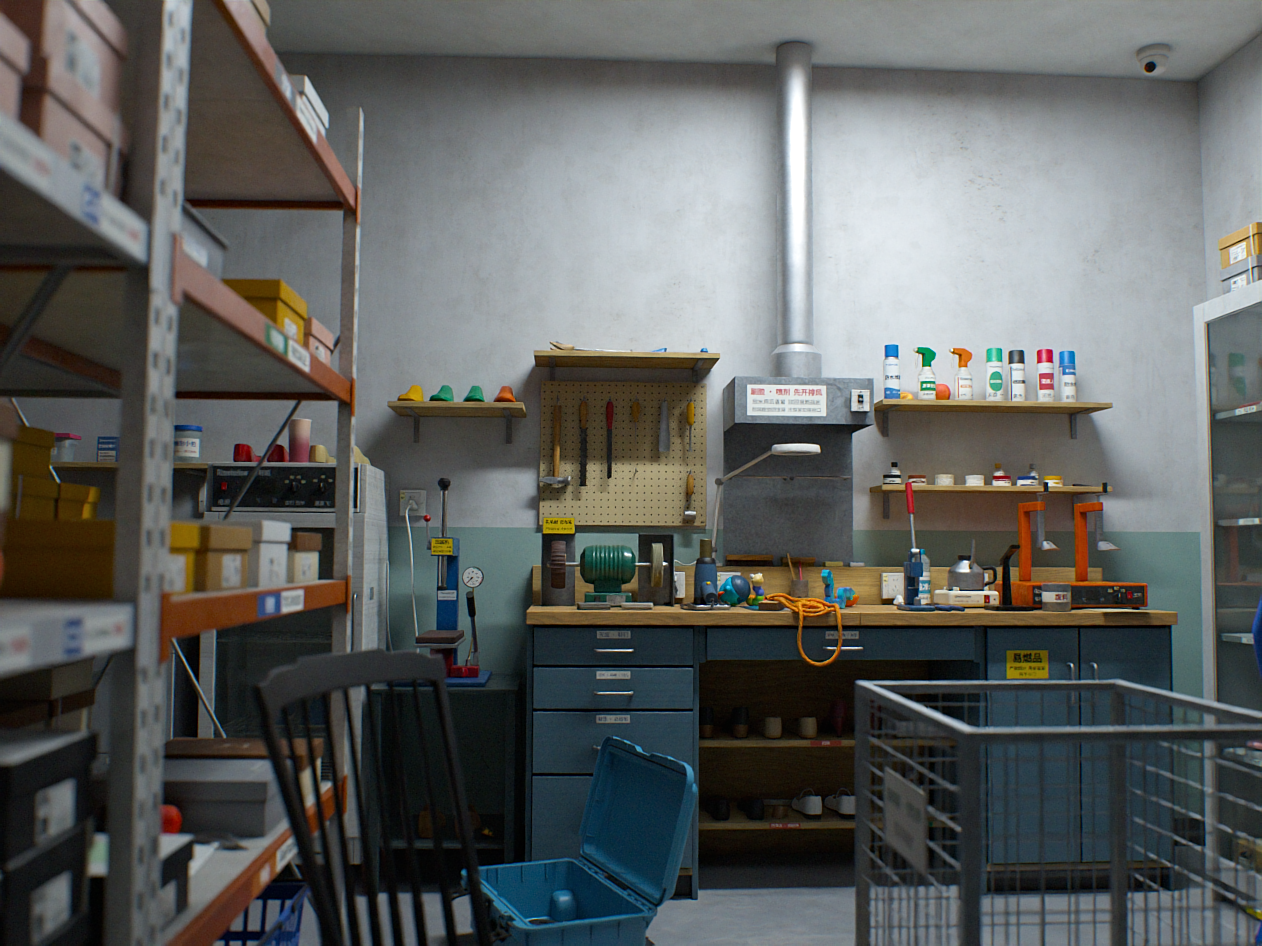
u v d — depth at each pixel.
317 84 4.129
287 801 1.413
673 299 4.138
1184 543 4.168
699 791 4.009
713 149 4.184
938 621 3.520
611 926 2.704
